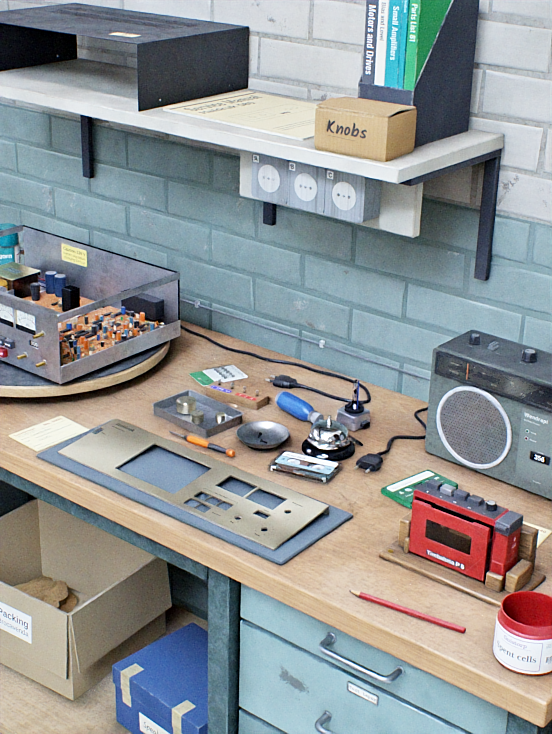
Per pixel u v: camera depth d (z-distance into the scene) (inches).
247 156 77.59
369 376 87.07
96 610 92.13
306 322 89.23
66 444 75.63
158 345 87.05
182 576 107.43
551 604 57.39
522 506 70.45
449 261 79.87
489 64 73.94
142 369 84.13
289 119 75.91
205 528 66.85
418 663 58.49
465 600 61.57
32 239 94.83
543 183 73.89
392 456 75.76
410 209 70.96
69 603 103.67
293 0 81.42
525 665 55.82
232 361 88.83
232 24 84.79
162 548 70.05
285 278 89.26
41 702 92.78
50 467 73.33
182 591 107.92
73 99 80.70
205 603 106.40
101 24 83.19
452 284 80.25
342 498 70.78
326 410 81.62
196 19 86.63
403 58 68.69
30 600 91.80
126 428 76.59
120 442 75.13
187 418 79.88
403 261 82.16
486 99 74.57
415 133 70.13
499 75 73.55
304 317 89.20
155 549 70.49
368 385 85.54
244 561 64.39
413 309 82.89
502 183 75.64
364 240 83.68
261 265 90.36
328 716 66.56
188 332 93.80
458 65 71.83
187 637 92.30
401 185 70.86
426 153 69.24
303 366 87.92
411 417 80.96
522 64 72.39
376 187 71.41
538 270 76.04
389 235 82.41
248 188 78.34
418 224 71.49
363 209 70.95
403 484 71.74
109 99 81.00
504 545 61.11
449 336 81.78
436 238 79.95
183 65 79.84
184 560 69.12
